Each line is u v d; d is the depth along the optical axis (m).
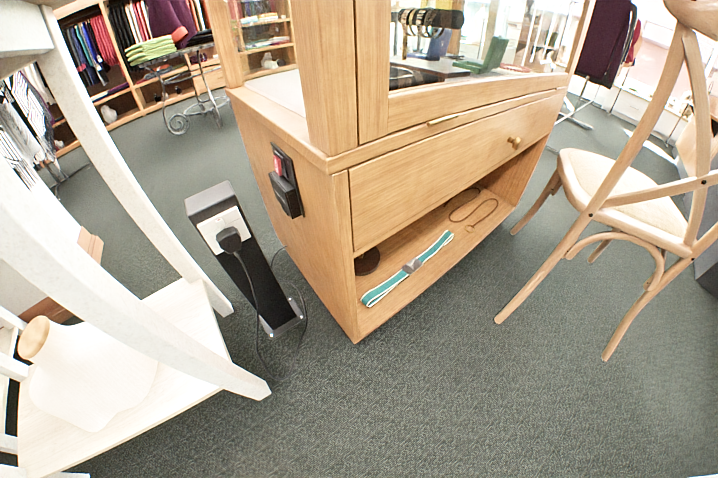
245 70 3.337
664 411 0.380
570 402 0.492
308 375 0.615
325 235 0.351
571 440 0.420
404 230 0.879
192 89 3.183
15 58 0.138
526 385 0.552
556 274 0.807
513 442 0.452
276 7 3.352
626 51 1.483
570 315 0.683
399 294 0.698
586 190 0.464
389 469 0.442
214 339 0.476
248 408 0.542
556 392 0.521
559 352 0.602
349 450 0.478
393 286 0.707
